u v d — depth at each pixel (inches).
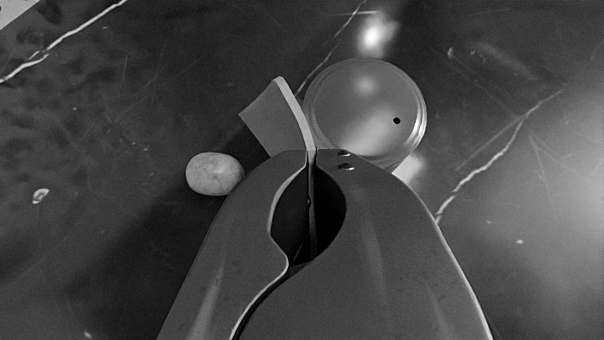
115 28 11.95
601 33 11.17
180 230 9.73
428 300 2.03
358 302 2.05
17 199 10.19
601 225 9.35
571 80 10.70
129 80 11.29
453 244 9.34
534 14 11.49
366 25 11.61
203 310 2.07
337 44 11.42
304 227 4.79
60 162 10.50
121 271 9.45
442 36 11.36
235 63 11.34
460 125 10.38
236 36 11.66
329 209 4.08
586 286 8.91
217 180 8.37
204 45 11.60
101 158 10.49
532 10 11.54
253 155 10.34
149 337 8.92
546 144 10.10
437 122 10.44
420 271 2.24
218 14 11.97
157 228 9.77
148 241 9.67
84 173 10.36
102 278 9.41
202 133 10.62
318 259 2.41
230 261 2.45
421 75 10.95
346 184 3.46
